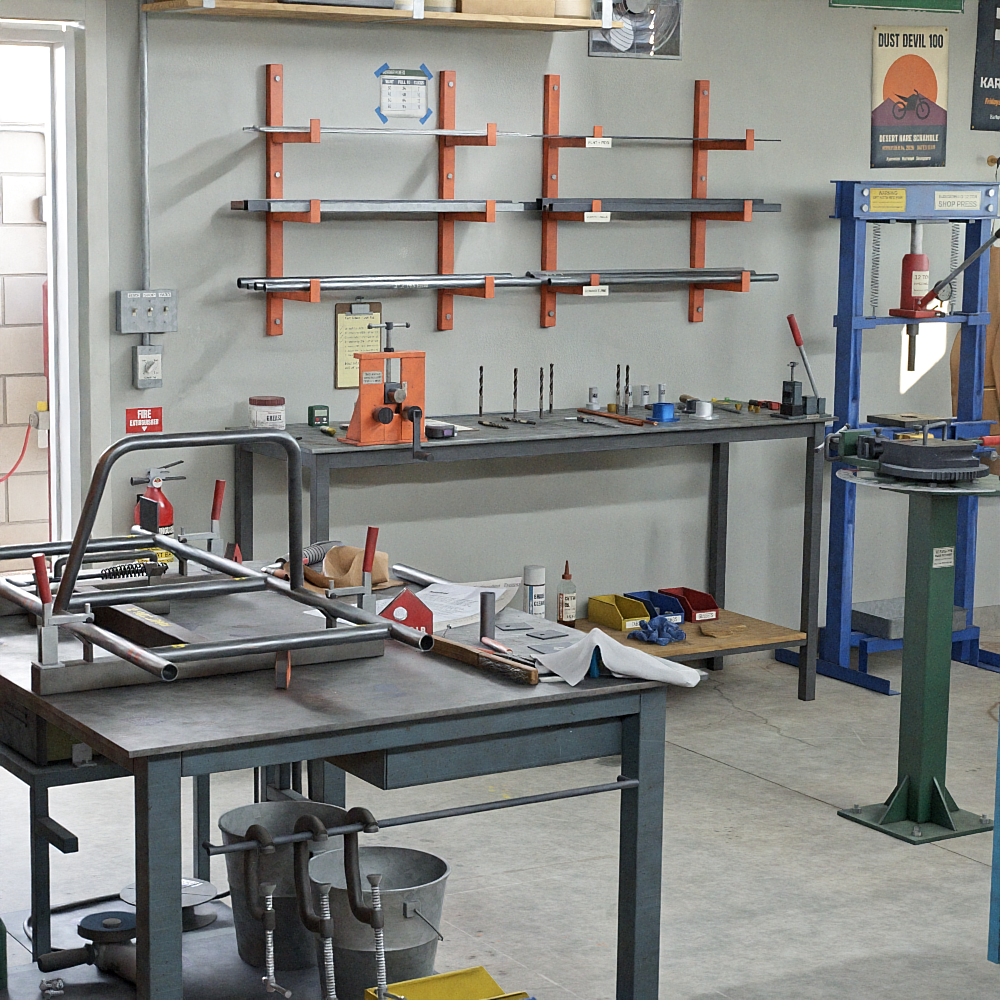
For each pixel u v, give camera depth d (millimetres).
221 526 6529
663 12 7096
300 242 6539
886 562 7904
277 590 3641
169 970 3091
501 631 3746
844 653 7383
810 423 6946
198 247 6373
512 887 5240
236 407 6503
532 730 3418
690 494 7410
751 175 7364
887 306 7747
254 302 6488
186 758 3061
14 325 8925
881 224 7683
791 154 7439
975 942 4916
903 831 5683
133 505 6375
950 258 7869
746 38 7279
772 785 6127
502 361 6957
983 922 5047
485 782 6115
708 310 7347
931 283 7838
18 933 4582
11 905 5064
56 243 6238
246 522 6504
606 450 6557
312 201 6237
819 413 6958
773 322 7495
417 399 6166
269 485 6593
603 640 3402
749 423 6776
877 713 6944
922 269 7329
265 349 6526
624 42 7134
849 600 7363
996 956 4429
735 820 5798
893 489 5675
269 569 4130
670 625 6899
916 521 5677
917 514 5672
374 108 6606
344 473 6718
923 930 4988
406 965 3857
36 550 3946
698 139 6919
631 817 3498
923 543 5660
